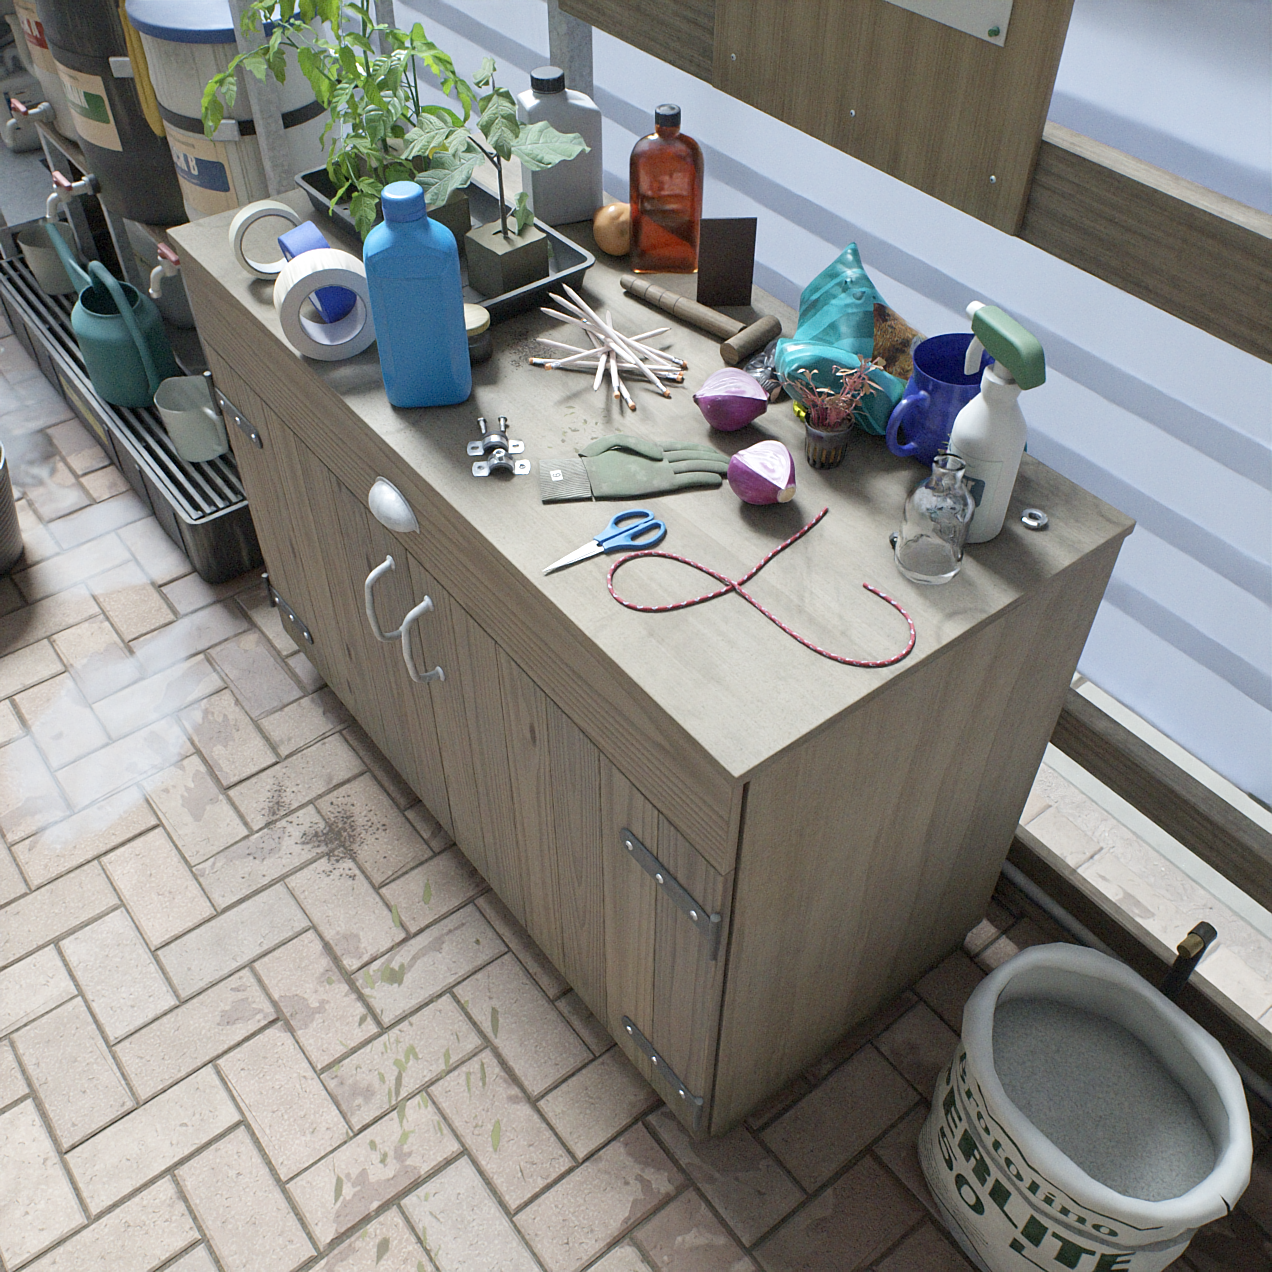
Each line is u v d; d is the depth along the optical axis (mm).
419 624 1616
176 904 1976
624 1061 1793
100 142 2393
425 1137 1717
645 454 1359
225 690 2296
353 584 1784
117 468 2755
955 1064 1510
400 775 2156
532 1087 1766
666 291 1580
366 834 2068
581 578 1244
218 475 2679
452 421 1428
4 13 2828
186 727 2232
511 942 1928
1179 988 1672
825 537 1287
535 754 1474
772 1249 1616
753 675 1152
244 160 2118
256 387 1740
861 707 1145
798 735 1102
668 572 1250
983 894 1787
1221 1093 1380
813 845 1282
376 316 1366
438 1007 1853
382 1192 1666
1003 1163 1415
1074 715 1610
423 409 1445
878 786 1299
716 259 1554
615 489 1328
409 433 1412
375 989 1872
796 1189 1668
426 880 2008
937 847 1535
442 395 1430
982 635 1239
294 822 2088
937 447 1325
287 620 2238
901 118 1390
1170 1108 1468
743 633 1190
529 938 1933
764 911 1303
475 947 1923
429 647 1625
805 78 1480
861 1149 1709
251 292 1626
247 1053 1802
